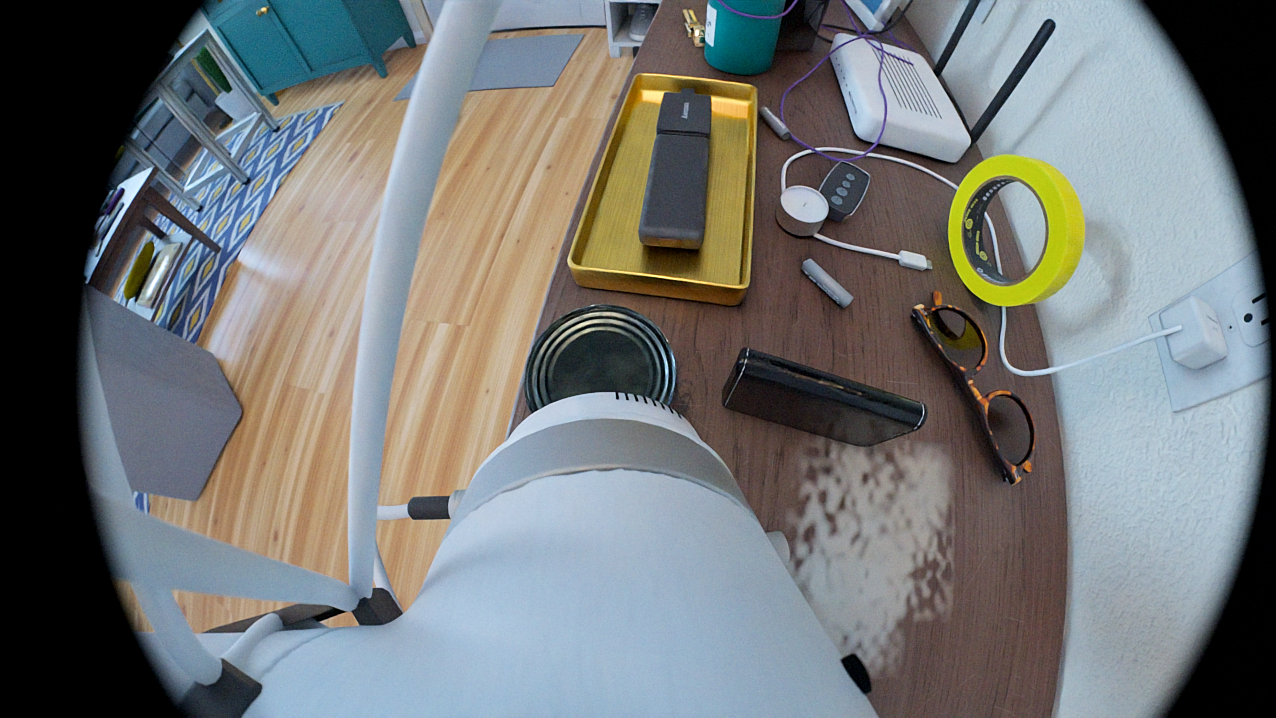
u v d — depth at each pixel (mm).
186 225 773
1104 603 158
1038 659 172
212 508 657
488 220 962
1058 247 177
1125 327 181
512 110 1138
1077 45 182
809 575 197
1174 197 129
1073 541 202
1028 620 182
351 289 887
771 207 286
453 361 821
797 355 243
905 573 197
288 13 851
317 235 959
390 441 753
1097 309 207
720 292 237
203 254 952
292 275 907
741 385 186
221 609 568
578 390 202
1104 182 190
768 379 172
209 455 664
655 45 375
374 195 1009
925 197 301
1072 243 171
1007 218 301
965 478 217
